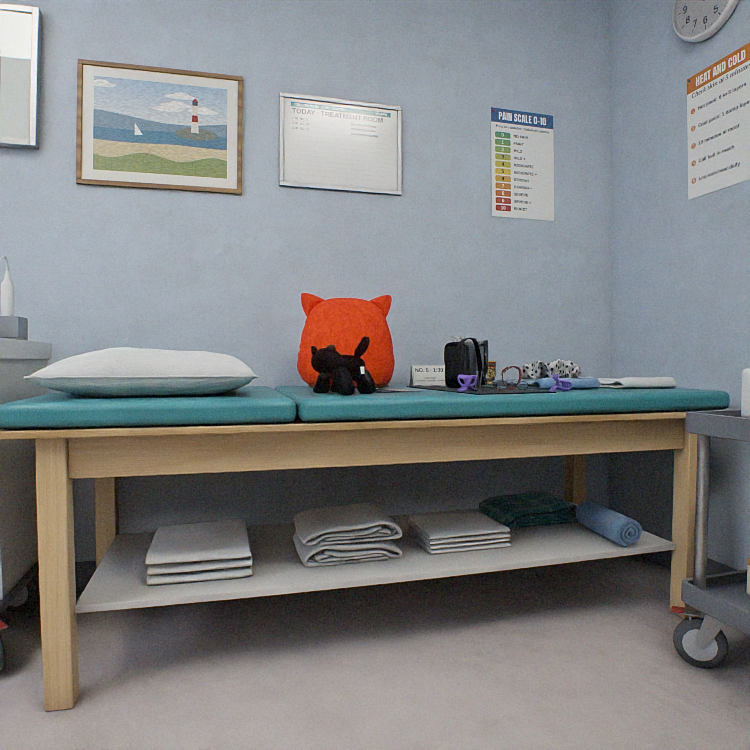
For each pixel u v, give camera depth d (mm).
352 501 2052
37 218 1760
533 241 2224
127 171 1822
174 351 1383
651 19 2067
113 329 1828
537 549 1610
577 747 1074
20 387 1470
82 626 1570
